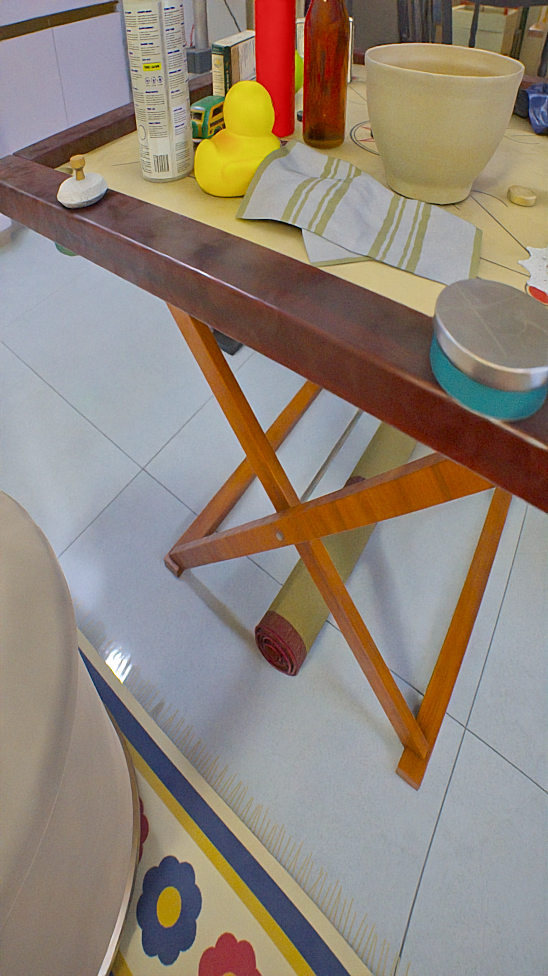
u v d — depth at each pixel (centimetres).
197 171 49.2
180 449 115.4
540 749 67.5
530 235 42.1
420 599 86.3
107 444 117.5
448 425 26.0
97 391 131.1
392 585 88.7
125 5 45.9
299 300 32.1
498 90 38.4
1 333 153.2
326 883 59.2
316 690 76.9
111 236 41.1
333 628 84.0
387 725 72.2
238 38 67.8
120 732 68.8
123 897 55.0
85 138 63.1
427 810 63.8
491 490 101.6
